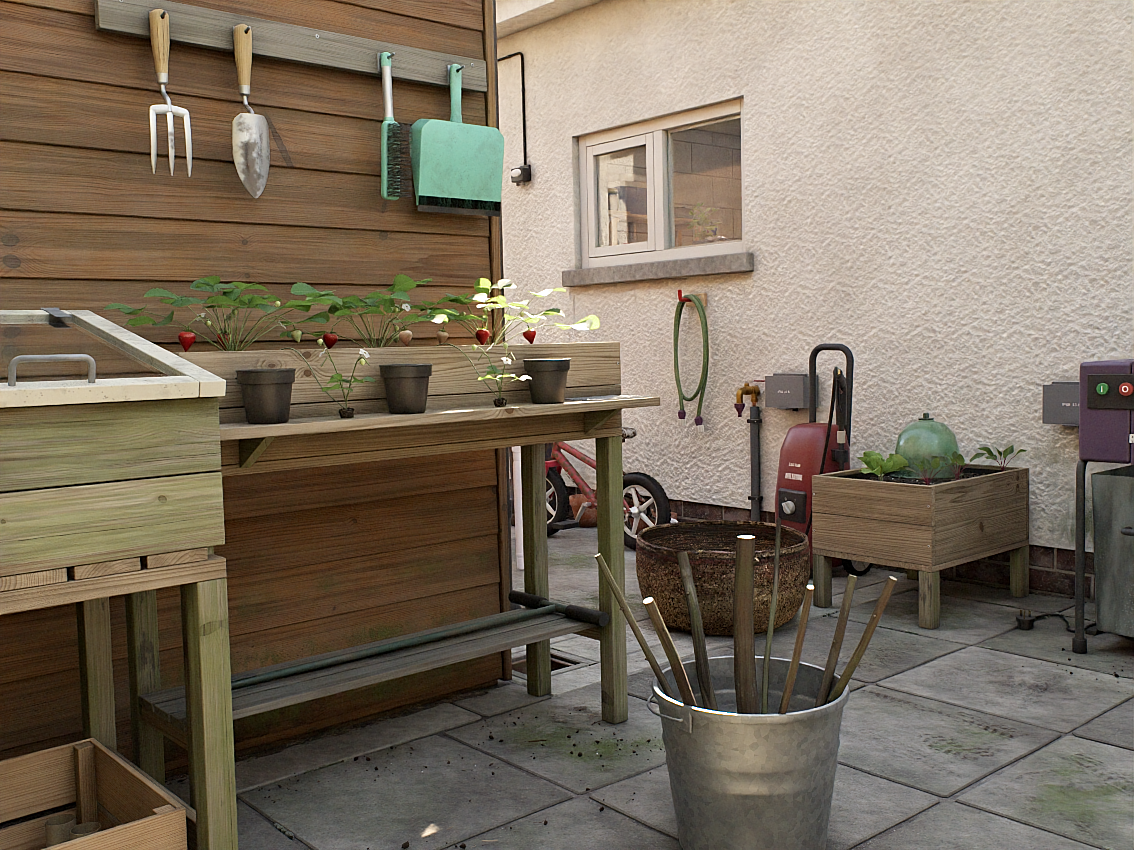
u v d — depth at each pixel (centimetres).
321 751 224.7
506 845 180.6
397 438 197.2
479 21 254.7
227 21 211.8
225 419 176.0
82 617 183.6
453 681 256.8
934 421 369.0
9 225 191.5
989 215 349.9
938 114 360.9
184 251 211.6
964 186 355.7
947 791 198.2
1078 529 278.3
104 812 175.2
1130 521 270.3
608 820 189.0
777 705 191.2
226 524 219.3
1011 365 347.6
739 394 417.1
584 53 486.5
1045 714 236.6
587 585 371.4
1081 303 330.0
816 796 169.1
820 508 331.0
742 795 166.2
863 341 387.8
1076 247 330.1
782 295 413.2
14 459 130.9
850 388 374.7
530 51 514.1
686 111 448.9
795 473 373.6
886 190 377.1
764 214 417.1
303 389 184.7
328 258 231.7
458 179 244.8
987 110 348.3
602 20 476.5
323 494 232.8
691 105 441.2
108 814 174.4
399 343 244.2
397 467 244.8
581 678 269.1
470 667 260.1
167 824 148.8
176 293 211.0
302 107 226.3
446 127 240.3
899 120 371.7
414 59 239.6
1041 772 205.7
